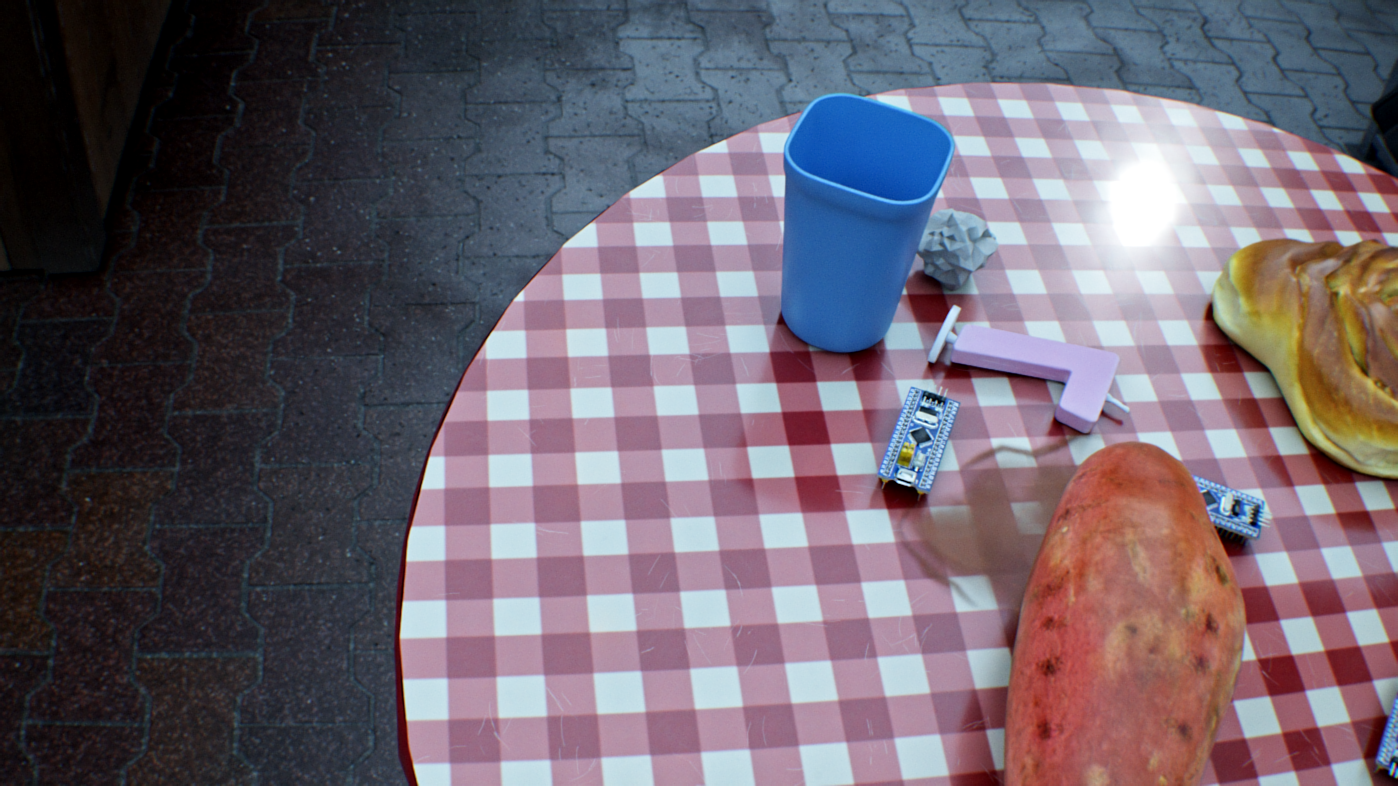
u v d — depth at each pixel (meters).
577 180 2.321
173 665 1.660
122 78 2.241
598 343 0.625
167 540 1.782
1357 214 0.747
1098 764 0.434
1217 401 0.636
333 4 2.628
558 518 0.560
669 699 0.511
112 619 1.692
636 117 2.448
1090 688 0.445
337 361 2.016
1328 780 0.505
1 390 1.921
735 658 0.525
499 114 2.425
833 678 0.523
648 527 0.561
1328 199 0.753
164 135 2.329
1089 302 0.672
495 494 0.565
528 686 0.509
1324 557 0.579
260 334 2.037
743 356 0.627
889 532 0.570
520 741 0.494
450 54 2.534
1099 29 2.806
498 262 2.178
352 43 2.542
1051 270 0.684
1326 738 0.517
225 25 2.563
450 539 0.549
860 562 0.559
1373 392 0.592
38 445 1.862
